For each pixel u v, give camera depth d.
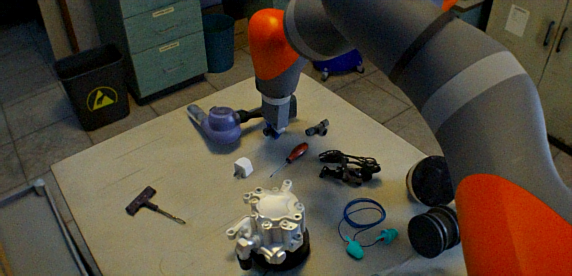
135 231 0.909
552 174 0.402
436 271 0.838
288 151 1.109
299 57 0.913
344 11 0.526
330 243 0.894
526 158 0.409
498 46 0.475
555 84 2.071
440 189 0.894
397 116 2.454
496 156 0.424
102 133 2.326
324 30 0.698
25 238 0.833
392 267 0.848
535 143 0.418
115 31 2.313
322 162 1.079
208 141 1.136
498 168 0.418
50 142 2.265
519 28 2.112
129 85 2.530
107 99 2.278
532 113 0.436
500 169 0.417
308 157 1.092
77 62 2.279
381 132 1.168
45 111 2.484
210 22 2.798
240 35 3.011
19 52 3.069
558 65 2.017
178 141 1.135
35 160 2.153
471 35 0.475
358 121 1.204
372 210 0.961
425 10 0.487
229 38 2.665
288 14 0.748
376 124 1.194
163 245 0.884
